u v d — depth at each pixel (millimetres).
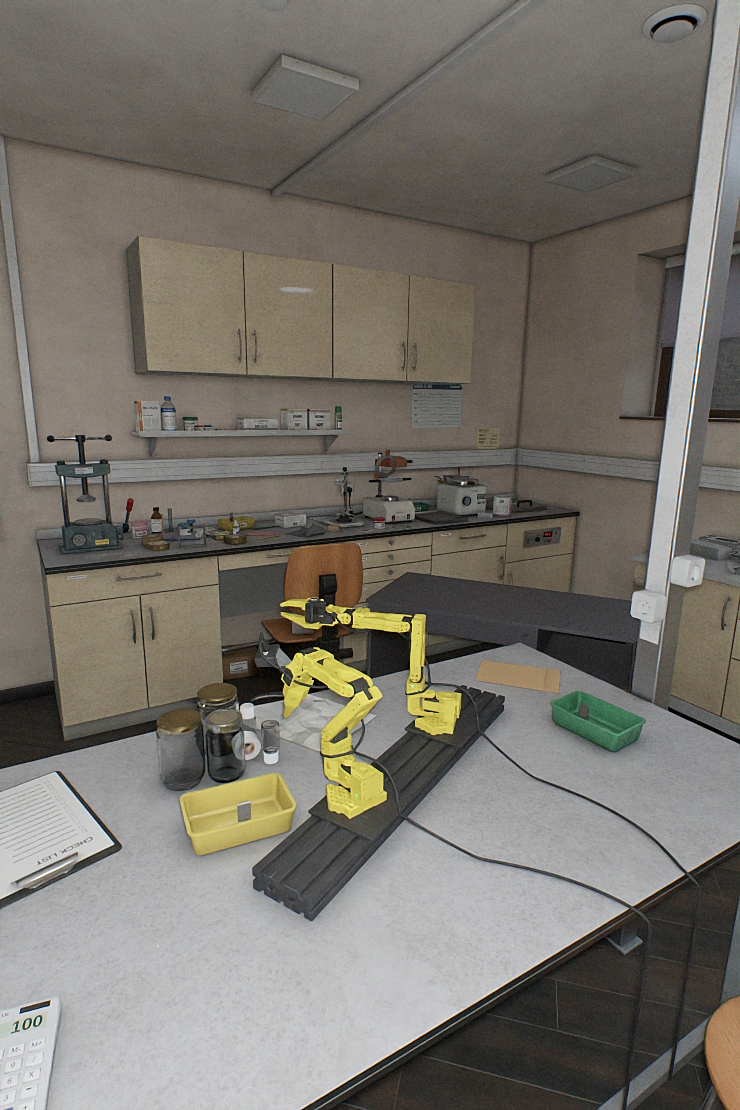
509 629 2403
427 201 3514
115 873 1000
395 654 2984
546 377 4377
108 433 3214
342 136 2674
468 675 1759
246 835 1062
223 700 1298
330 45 2006
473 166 2994
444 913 931
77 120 2567
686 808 1185
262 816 1064
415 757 1271
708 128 1338
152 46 2027
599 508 4104
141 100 2390
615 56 2045
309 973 829
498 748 1314
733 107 1294
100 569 2733
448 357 3818
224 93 2326
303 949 865
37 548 3156
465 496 3939
